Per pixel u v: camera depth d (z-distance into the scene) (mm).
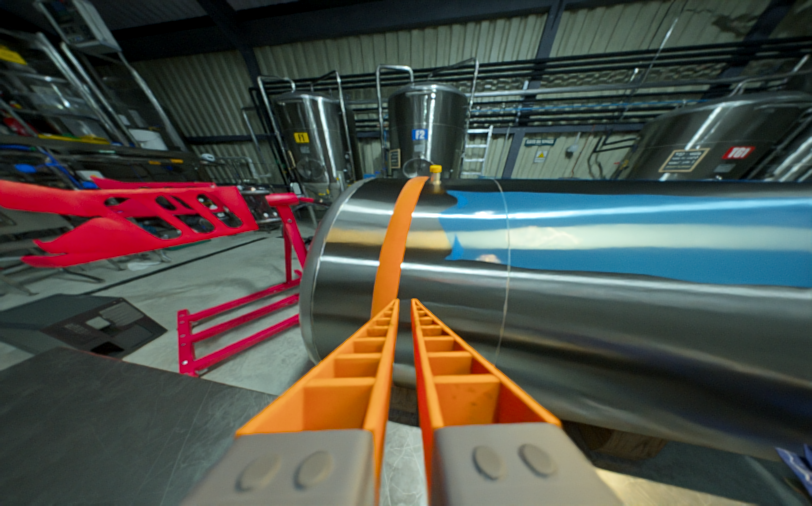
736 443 339
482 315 338
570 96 2791
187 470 192
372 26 2646
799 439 299
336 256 395
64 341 888
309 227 3922
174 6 2847
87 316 945
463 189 476
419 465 197
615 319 305
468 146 3224
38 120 2492
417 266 366
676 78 2531
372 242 395
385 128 3452
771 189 402
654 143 2239
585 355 316
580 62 2444
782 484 651
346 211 445
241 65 3262
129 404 246
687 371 293
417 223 403
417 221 406
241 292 1698
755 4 2106
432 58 2829
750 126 1792
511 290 333
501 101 2802
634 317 301
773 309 276
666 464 694
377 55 2888
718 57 2356
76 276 1935
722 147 1918
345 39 2871
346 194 494
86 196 465
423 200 448
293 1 2675
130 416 234
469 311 342
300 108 2364
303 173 2917
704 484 649
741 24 2194
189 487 181
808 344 267
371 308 373
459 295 345
